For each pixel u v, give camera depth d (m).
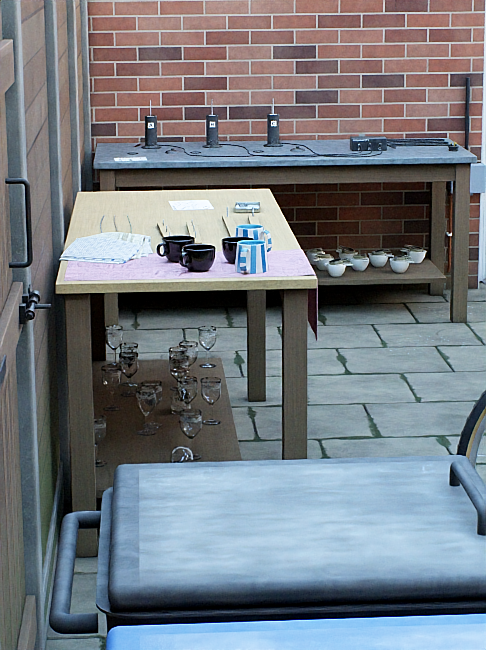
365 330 7.651
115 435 5.432
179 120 8.225
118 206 5.983
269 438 6.010
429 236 8.353
